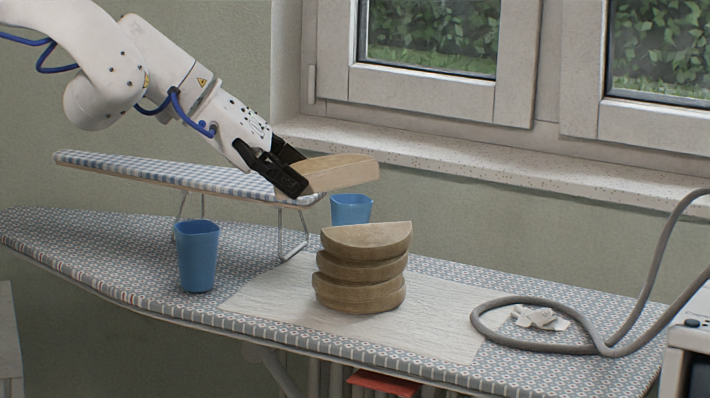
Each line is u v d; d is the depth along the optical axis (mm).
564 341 1952
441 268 2213
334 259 2004
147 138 2668
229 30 2518
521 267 2381
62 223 2359
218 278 2139
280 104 2558
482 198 2379
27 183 2838
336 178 1751
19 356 1774
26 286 2918
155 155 2671
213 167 2309
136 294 2067
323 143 2458
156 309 2043
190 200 2662
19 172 2840
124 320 2821
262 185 2223
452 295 2102
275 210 2580
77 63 1585
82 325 2876
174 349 2782
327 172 1746
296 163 1793
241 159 1709
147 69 1624
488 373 1842
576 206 2305
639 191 2226
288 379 2211
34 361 2967
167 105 1694
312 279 2027
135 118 2668
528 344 1911
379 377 1948
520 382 1819
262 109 2532
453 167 2355
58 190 2806
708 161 2295
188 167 2304
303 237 2332
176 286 2102
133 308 2084
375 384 1926
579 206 2302
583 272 2332
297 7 2554
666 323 1691
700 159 2300
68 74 2713
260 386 2709
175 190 2672
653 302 2104
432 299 2084
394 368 1881
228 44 2527
